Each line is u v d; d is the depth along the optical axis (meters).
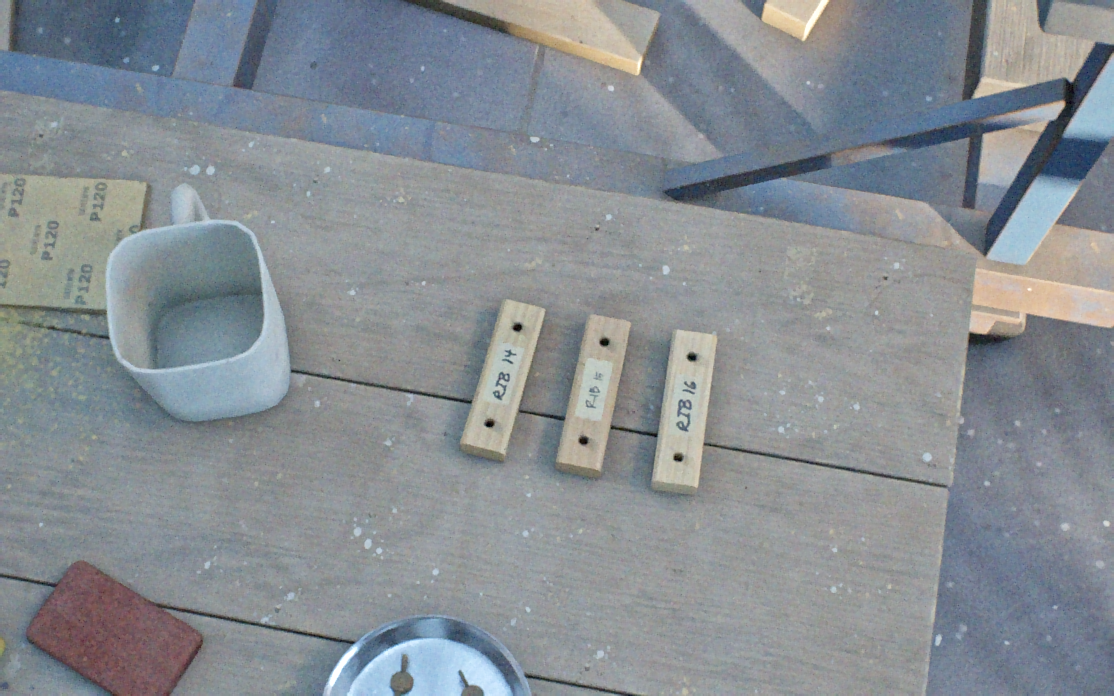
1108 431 2.080
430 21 2.296
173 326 1.257
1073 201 2.192
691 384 1.217
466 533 1.202
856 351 1.250
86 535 1.204
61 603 1.168
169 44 2.286
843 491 1.211
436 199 1.297
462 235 1.286
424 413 1.235
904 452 1.222
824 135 1.737
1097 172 2.207
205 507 1.211
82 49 2.285
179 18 2.301
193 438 1.229
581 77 2.263
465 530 1.203
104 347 1.255
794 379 1.242
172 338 1.254
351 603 1.185
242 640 1.176
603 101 2.250
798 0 2.251
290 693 1.162
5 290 1.267
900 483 1.213
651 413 1.234
